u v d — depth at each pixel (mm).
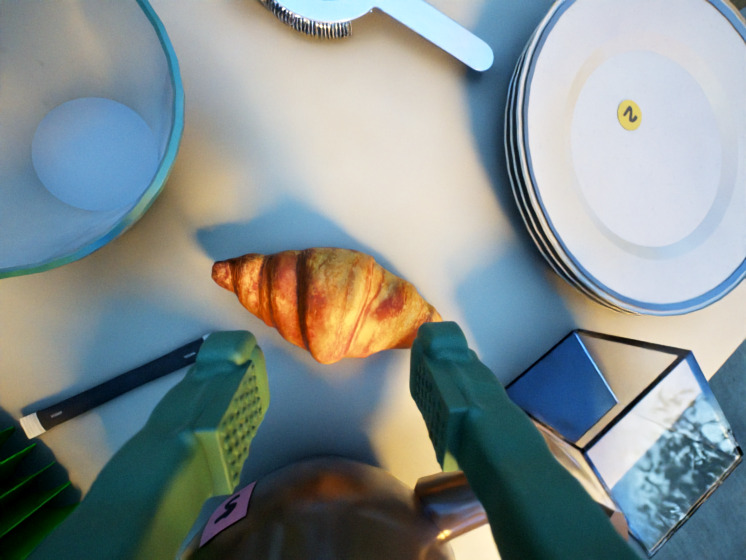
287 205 181
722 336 251
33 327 157
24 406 157
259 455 181
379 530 117
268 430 182
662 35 202
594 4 184
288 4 162
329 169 185
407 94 193
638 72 204
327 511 118
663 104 210
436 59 196
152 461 59
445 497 142
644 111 206
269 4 165
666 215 214
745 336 258
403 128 193
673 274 208
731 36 208
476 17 200
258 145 176
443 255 200
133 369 163
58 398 160
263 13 175
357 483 133
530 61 174
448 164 199
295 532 110
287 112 179
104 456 165
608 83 200
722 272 214
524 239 211
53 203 148
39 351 157
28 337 156
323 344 151
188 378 87
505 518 56
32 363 157
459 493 141
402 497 136
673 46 206
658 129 210
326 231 185
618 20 191
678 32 203
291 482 130
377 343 163
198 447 66
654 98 208
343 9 169
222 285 156
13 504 150
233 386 81
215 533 116
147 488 55
